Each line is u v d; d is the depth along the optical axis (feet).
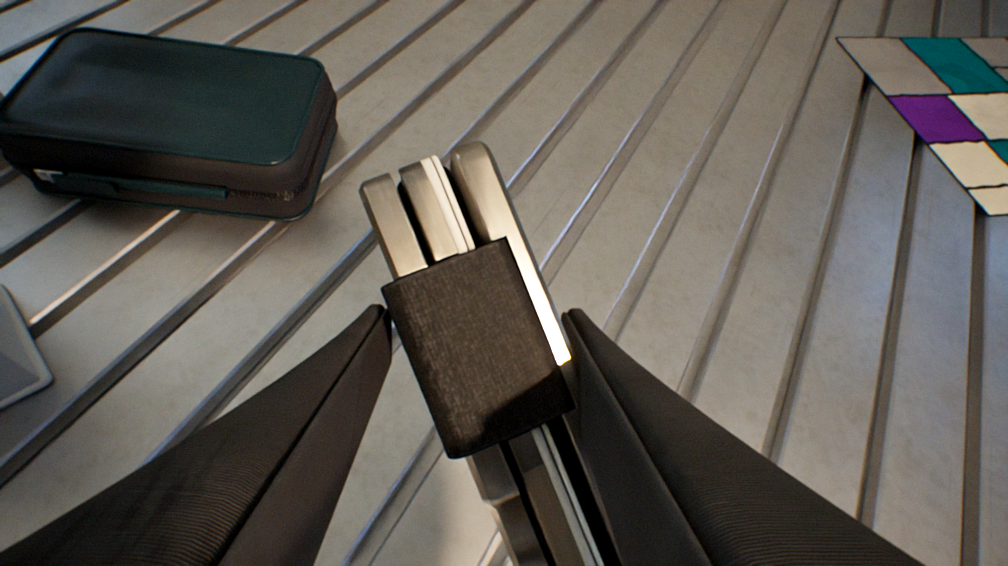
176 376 0.814
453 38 1.378
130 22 1.261
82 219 0.947
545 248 1.034
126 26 1.252
